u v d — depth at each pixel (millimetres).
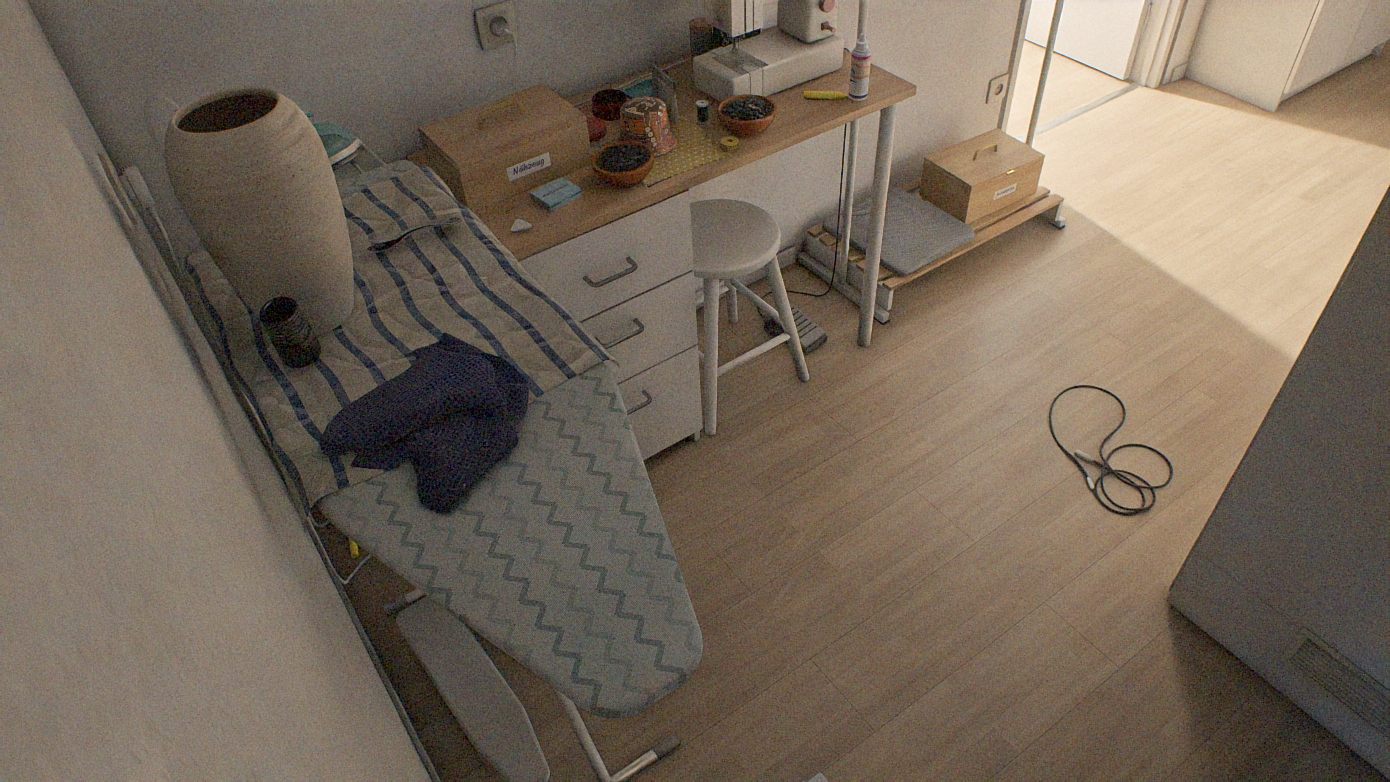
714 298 2107
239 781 277
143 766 199
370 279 1306
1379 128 3210
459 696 1709
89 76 1470
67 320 387
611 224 1710
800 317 2535
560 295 1737
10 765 139
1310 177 3002
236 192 1011
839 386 2402
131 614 254
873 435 2274
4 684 152
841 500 2135
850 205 2470
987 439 2247
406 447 1055
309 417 1112
